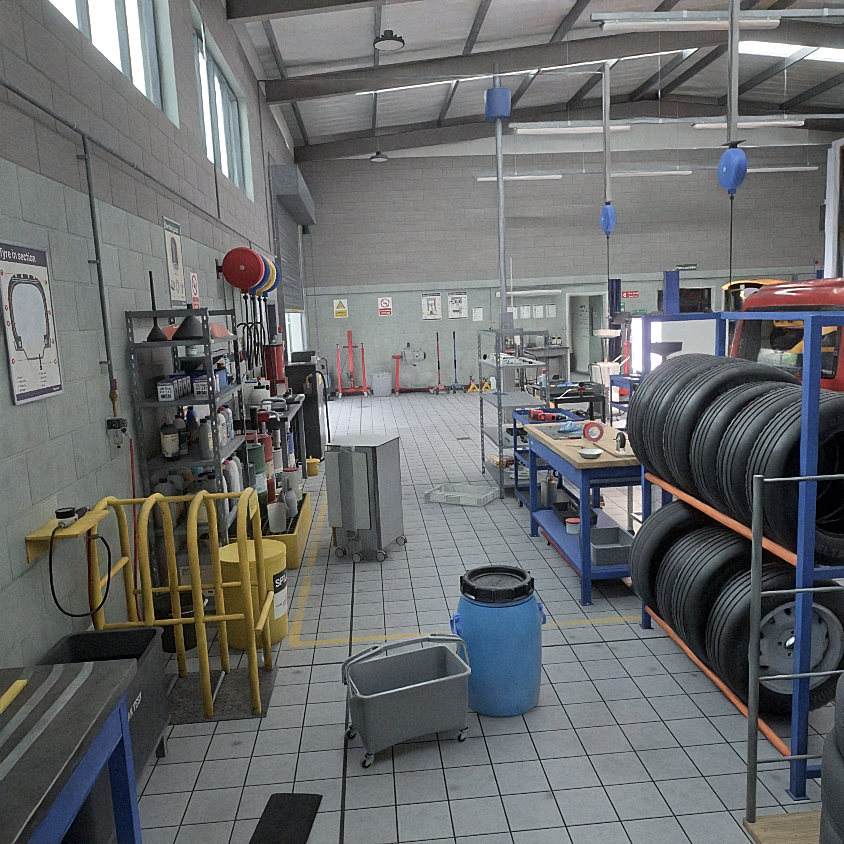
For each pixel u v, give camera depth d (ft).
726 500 9.564
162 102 18.298
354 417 42.894
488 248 53.800
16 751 5.219
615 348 49.464
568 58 37.805
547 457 16.941
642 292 55.169
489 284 54.187
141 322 14.405
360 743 10.241
